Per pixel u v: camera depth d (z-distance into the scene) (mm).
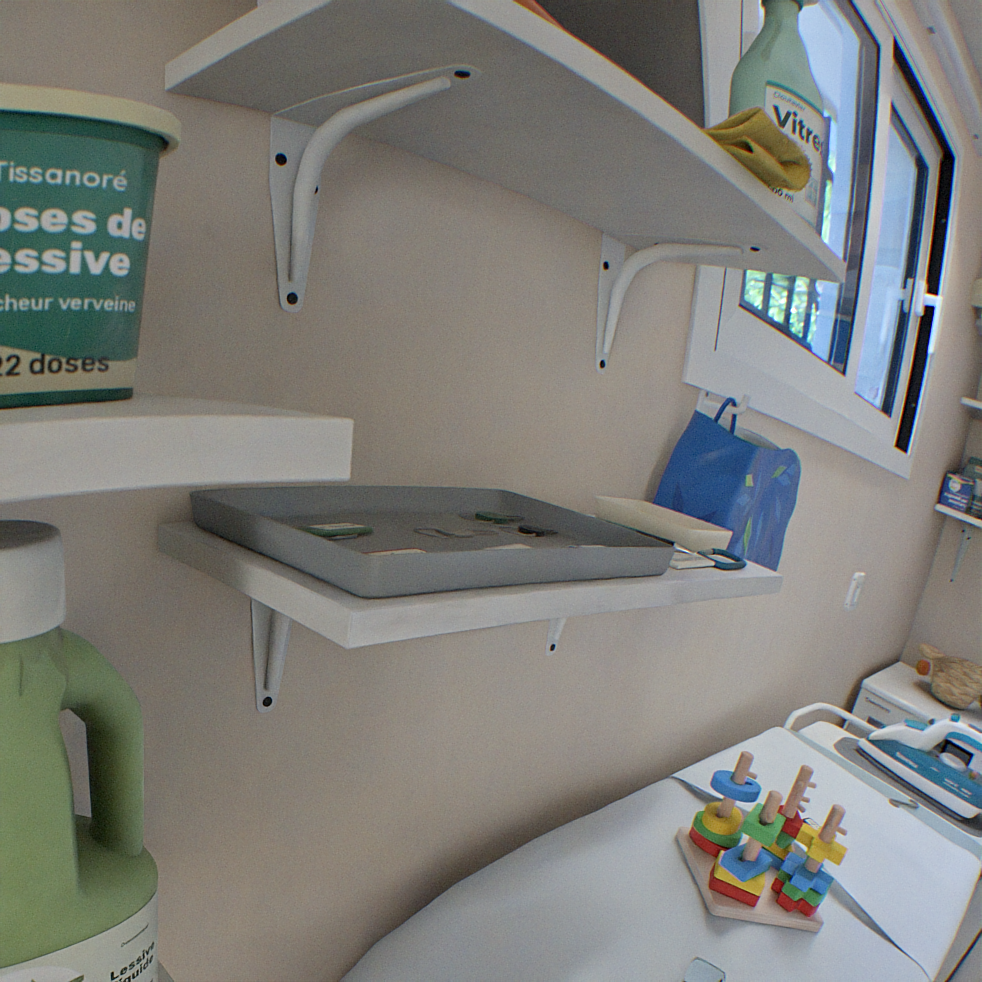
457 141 328
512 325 475
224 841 611
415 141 341
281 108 312
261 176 344
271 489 446
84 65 271
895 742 996
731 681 976
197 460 184
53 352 210
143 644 484
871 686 1390
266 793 605
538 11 194
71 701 298
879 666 1556
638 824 765
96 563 439
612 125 249
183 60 270
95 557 437
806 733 1056
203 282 370
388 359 449
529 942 619
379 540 409
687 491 605
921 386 946
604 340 516
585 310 495
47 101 156
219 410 198
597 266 476
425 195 388
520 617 361
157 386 395
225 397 417
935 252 800
